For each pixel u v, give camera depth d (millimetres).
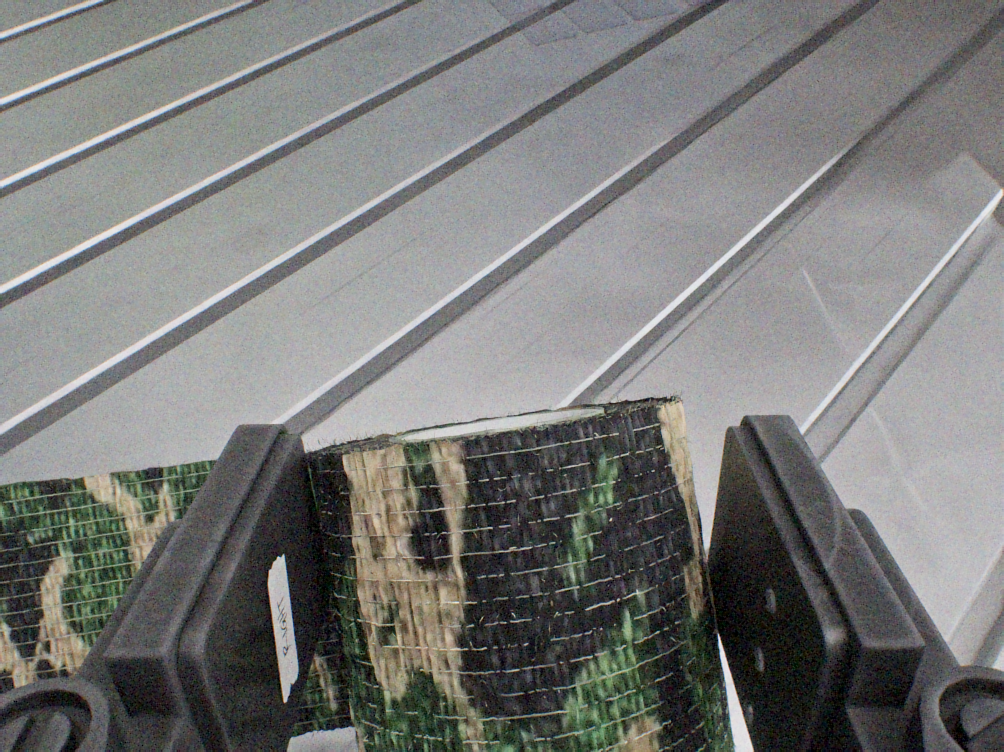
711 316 263
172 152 323
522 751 86
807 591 71
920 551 208
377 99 355
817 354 252
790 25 392
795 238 288
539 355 252
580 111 342
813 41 393
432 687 89
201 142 327
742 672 94
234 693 75
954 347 254
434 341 256
